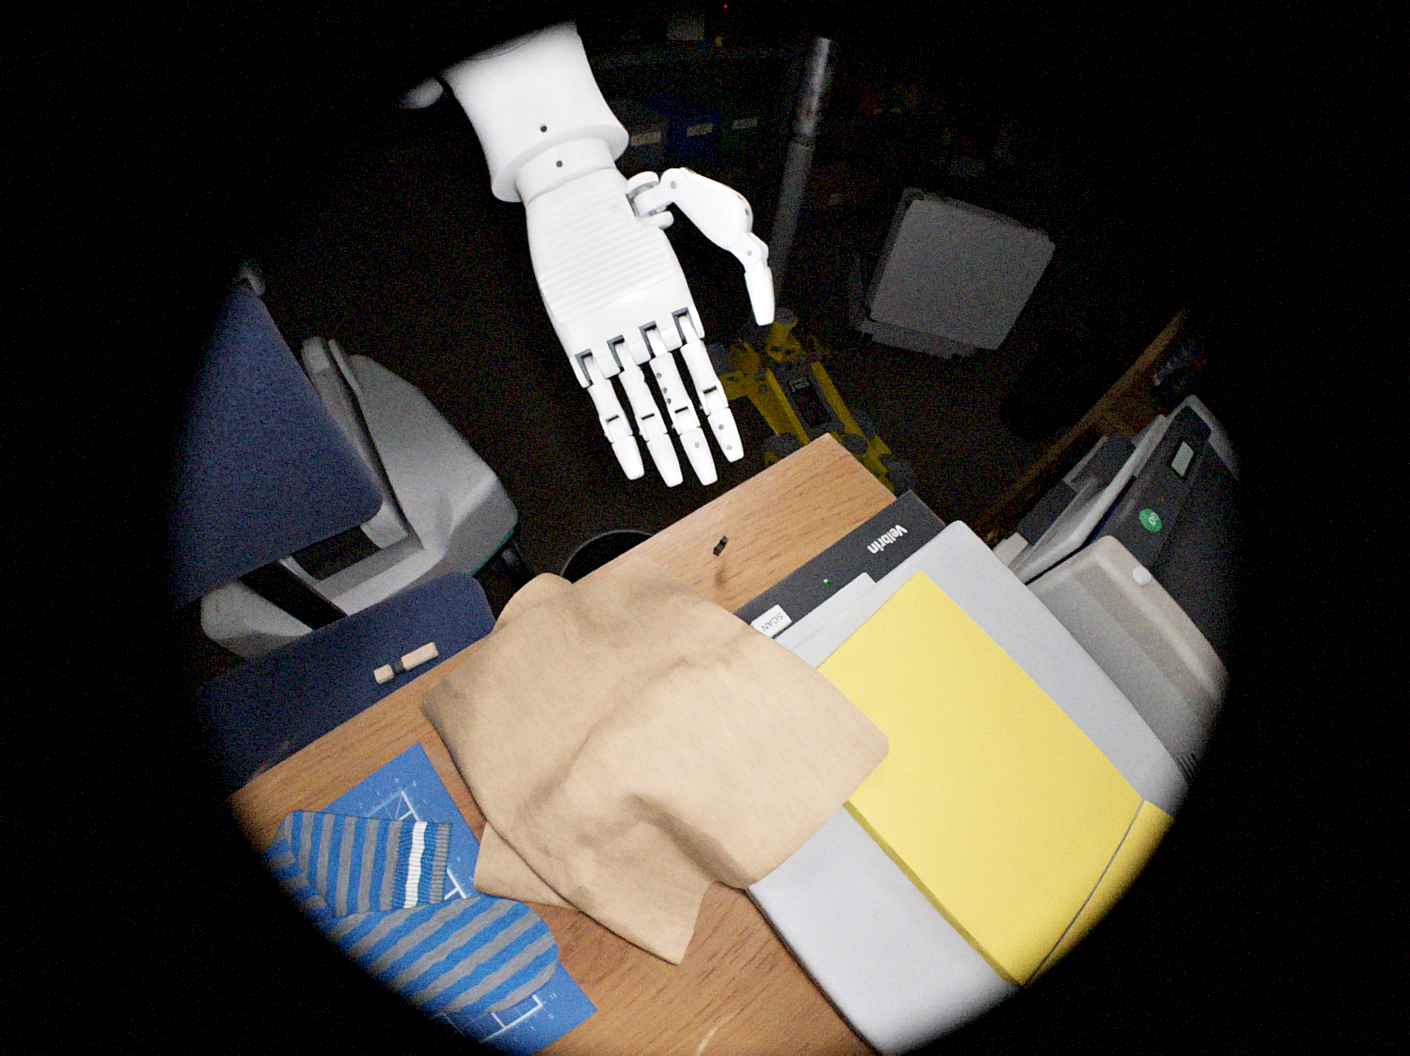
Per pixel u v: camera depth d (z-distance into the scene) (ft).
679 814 0.713
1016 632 0.941
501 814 0.757
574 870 0.712
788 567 1.149
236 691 1.701
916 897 0.698
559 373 4.712
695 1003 0.724
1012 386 4.915
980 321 4.584
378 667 1.838
